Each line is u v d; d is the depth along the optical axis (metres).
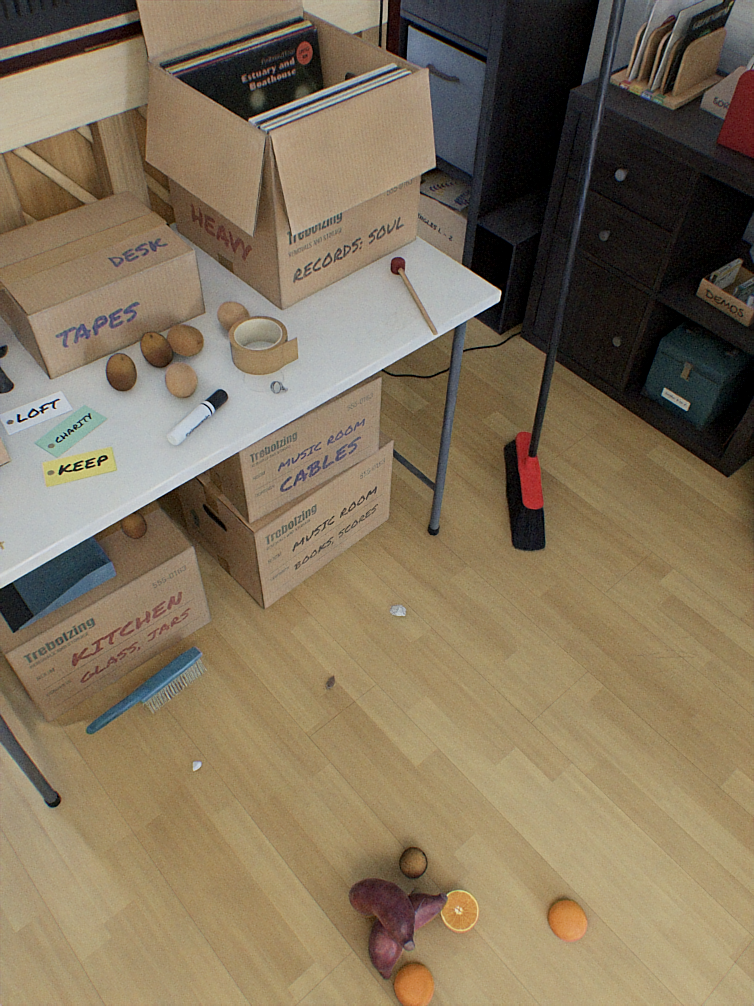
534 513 2.077
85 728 1.792
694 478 2.283
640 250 2.130
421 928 1.562
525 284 2.554
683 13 1.885
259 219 1.419
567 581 2.060
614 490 2.249
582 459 2.317
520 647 1.941
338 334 1.490
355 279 1.592
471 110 2.339
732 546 2.140
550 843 1.664
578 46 2.331
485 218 2.466
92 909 1.569
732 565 2.103
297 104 1.355
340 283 1.584
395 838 1.663
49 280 1.352
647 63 2.022
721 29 1.978
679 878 1.629
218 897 1.587
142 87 1.527
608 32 1.495
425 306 1.546
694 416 2.330
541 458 2.316
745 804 1.723
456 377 1.726
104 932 1.545
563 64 2.335
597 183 2.126
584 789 1.735
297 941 1.543
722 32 1.984
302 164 1.332
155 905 1.576
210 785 1.721
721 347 2.260
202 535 2.039
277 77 1.542
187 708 1.826
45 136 1.462
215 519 1.997
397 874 1.621
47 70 1.398
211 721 1.809
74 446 1.306
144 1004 1.474
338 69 1.582
